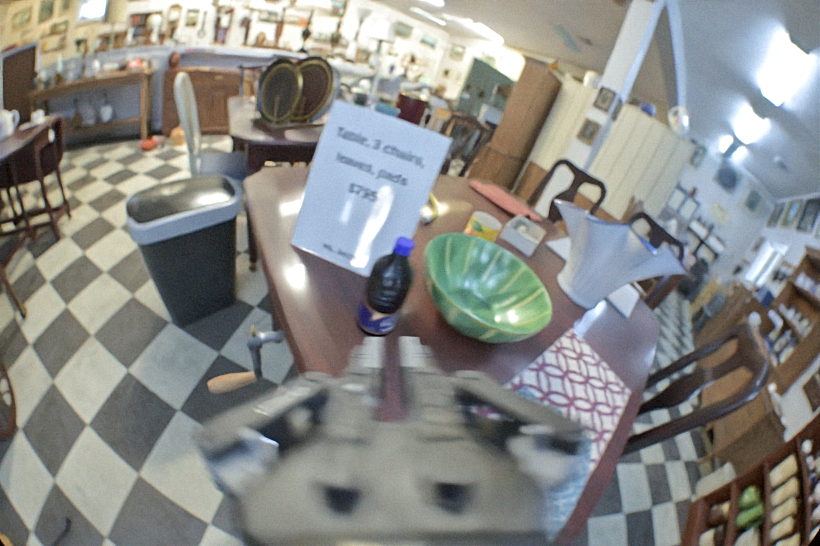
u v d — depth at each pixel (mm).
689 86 2273
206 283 964
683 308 3514
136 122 1978
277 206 605
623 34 1294
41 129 518
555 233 1107
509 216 1053
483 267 581
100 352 692
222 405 826
